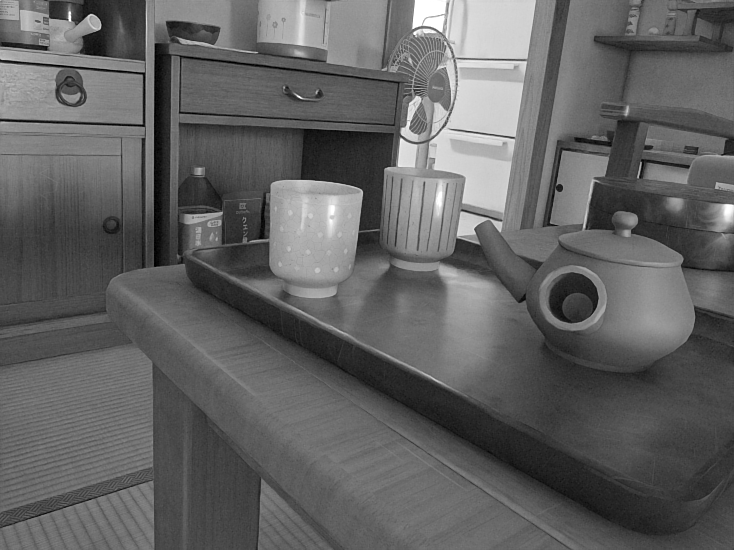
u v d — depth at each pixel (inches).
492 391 12.94
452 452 10.98
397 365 12.16
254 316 16.09
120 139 50.96
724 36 115.05
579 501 9.64
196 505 19.11
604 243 14.29
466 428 11.09
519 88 126.90
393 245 21.32
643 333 13.52
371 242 24.28
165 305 16.87
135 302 16.99
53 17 56.12
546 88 112.91
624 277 13.73
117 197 52.25
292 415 11.77
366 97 64.23
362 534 9.41
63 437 40.56
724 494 10.41
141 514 34.10
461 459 10.79
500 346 15.47
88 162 49.98
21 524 32.35
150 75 50.39
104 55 57.45
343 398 12.63
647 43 115.26
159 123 53.52
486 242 16.90
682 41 107.65
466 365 14.13
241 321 16.19
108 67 48.19
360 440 11.13
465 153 139.91
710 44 107.84
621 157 44.92
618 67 127.68
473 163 138.43
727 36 114.65
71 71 46.55
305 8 65.30
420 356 14.39
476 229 17.10
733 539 9.25
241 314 16.69
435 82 76.21
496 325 16.95
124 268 54.11
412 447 11.06
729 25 114.16
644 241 14.59
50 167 48.24
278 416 11.69
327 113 61.65
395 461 10.58
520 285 16.33
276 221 17.17
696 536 9.26
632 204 28.12
